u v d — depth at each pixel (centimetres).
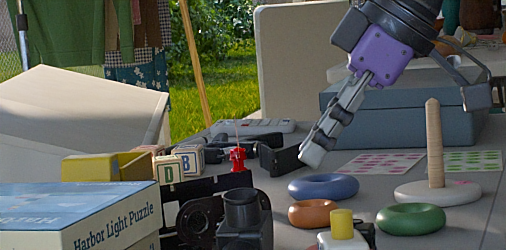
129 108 238.7
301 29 487.4
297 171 149.5
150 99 264.5
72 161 121.6
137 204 96.5
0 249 85.6
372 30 88.6
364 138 162.5
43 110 206.3
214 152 159.5
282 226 117.4
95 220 89.0
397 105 160.3
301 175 146.3
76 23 424.8
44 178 173.1
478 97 90.1
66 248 84.3
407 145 160.8
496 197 123.3
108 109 229.1
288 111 491.8
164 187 109.0
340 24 90.3
